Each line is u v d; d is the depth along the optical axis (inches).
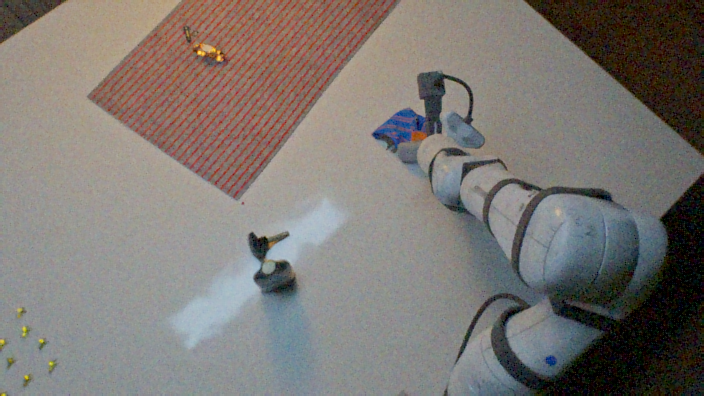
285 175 45.72
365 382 40.97
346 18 50.29
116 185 45.07
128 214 44.36
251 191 45.22
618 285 16.79
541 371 20.39
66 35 49.17
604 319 18.13
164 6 50.35
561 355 19.97
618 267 16.56
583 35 84.85
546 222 17.22
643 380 69.63
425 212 45.08
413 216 44.95
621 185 46.26
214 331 41.78
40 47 48.73
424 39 50.04
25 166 45.35
